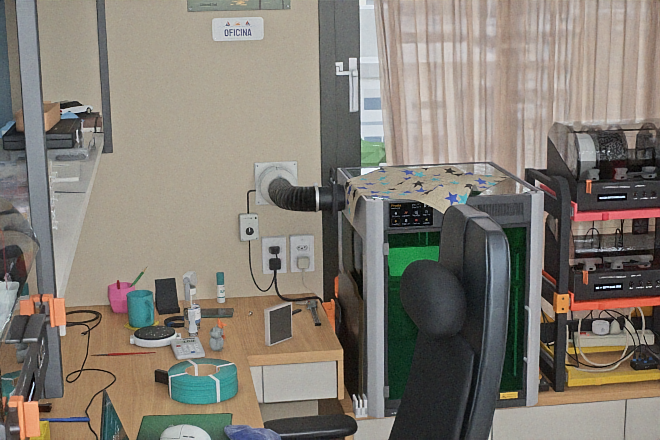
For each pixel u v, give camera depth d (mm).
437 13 3473
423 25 3546
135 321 3374
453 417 2343
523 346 3161
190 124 3540
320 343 3229
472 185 3054
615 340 3612
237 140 3573
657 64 3617
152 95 3502
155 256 3615
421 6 3534
